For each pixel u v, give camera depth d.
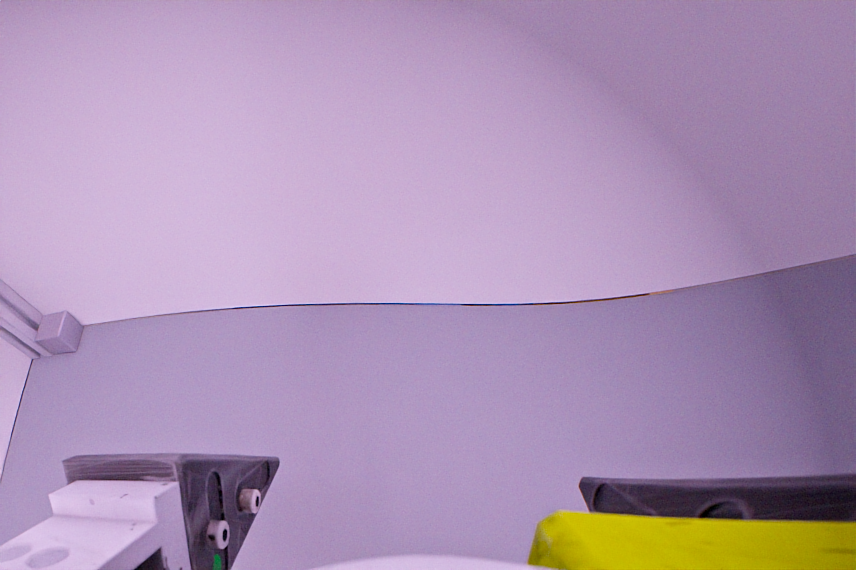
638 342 0.272
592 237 0.242
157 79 0.203
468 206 0.236
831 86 0.183
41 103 0.224
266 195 0.256
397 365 0.336
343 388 0.351
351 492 0.342
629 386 0.272
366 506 0.337
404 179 0.228
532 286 0.284
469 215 0.242
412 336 0.333
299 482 0.358
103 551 0.057
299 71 0.190
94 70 0.205
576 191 0.220
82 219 0.300
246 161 0.235
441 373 0.322
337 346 0.356
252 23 0.179
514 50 0.176
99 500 0.067
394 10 0.170
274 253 0.310
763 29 0.170
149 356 0.427
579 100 0.188
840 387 0.239
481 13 0.168
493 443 0.304
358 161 0.223
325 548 0.346
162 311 0.421
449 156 0.212
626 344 0.275
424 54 0.179
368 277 0.316
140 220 0.295
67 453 0.453
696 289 0.265
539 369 0.294
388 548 0.328
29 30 0.197
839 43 0.172
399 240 0.271
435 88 0.188
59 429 0.462
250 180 0.247
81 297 0.410
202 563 0.081
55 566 0.054
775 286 0.253
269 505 0.366
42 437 0.471
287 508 0.360
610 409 0.275
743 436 0.249
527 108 0.191
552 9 0.166
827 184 0.214
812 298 0.247
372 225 0.264
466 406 0.313
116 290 0.391
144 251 0.330
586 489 0.087
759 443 0.246
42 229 0.315
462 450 0.312
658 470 0.262
